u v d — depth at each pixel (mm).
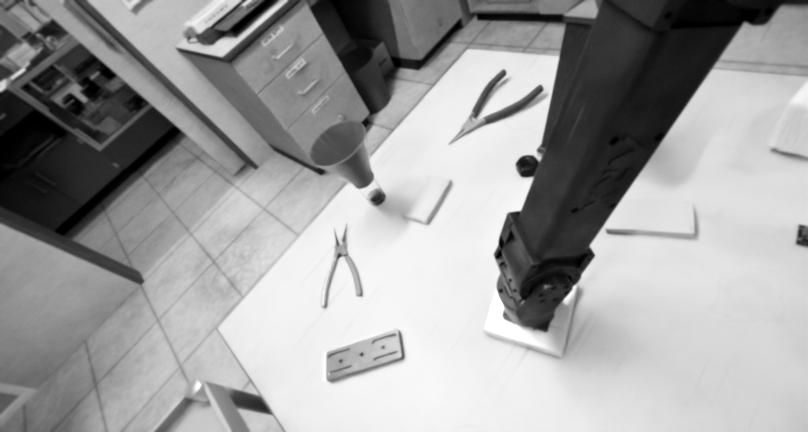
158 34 1757
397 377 457
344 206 681
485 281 485
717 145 469
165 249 2235
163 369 1662
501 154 604
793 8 1460
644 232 435
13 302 1739
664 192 461
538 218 286
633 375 366
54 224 2835
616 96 188
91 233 2765
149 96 1927
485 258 505
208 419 482
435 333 471
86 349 1968
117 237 2566
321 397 481
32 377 1906
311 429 462
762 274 372
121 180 3078
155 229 2423
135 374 1714
